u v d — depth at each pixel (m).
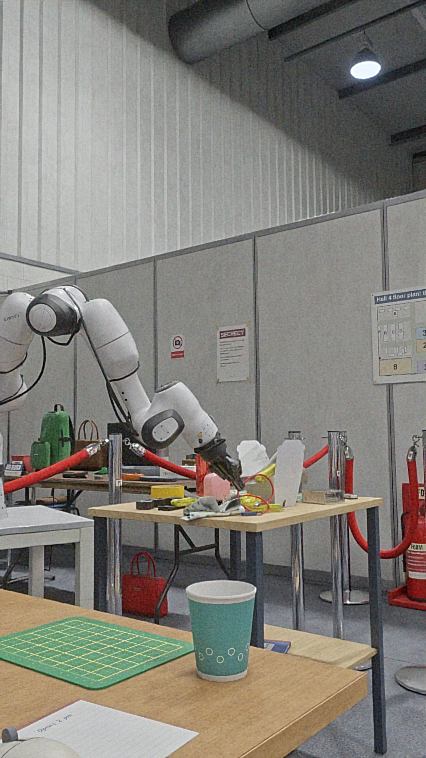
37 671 0.745
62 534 1.620
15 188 8.187
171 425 1.662
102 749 0.559
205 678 0.717
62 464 2.327
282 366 4.696
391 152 17.810
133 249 9.771
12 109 8.227
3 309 1.638
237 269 4.997
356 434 4.312
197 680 0.714
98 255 9.165
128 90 9.848
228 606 0.708
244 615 0.718
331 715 0.665
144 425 1.660
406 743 2.112
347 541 3.962
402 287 4.177
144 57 10.228
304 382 4.577
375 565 2.087
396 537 4.100
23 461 4.720
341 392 4.397
